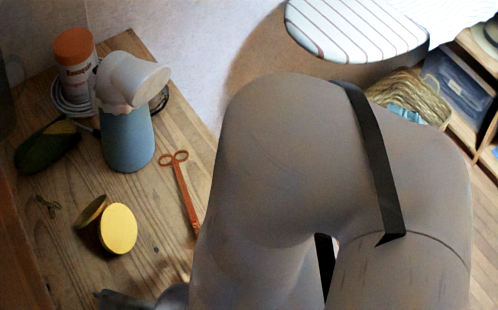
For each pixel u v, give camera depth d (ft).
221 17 4.150
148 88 2.193
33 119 2.877
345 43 3.656
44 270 2.248
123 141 2.510
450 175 0.738
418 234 0.659
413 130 0.790
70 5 3.040
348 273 0.686
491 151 6.697
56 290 2.190
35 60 3.089
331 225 0.804
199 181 2.682
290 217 0.804
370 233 0.706
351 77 6.543
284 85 0.809
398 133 0.769
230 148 0.806
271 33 4.764
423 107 7.020
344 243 0.757
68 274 2.253
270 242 0.866
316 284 1.092
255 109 0.790
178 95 3.094
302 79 0.827
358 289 0.645
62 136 2.609
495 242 6.039
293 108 0.773
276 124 0.767
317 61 5.679
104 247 2.269
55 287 2.200
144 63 2.248
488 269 5.759
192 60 4.231
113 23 3.398
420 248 0.643
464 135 6.947
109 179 2.639
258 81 0.839
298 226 0.824
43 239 2.358
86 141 2.798
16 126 2.830
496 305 5.420
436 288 0.605
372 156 0.719
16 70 3.016
